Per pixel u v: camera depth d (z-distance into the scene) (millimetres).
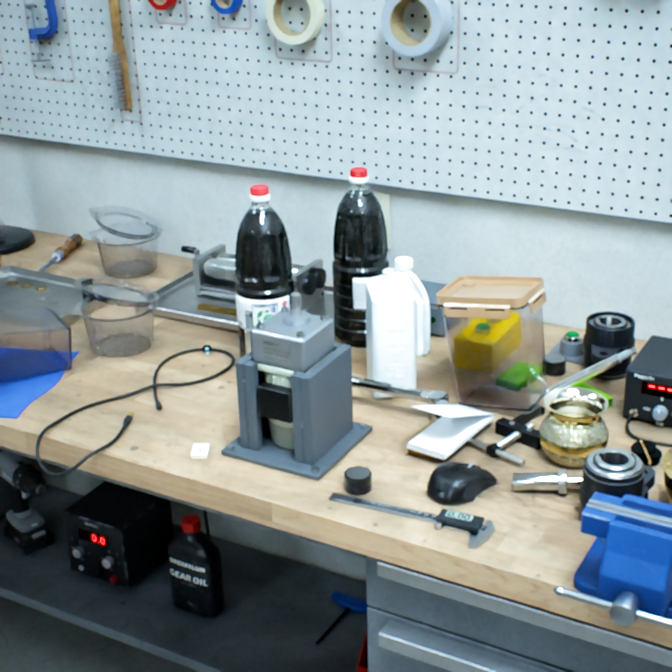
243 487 1627
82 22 2386
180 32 2274
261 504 1604
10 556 2692
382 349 1823
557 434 1630
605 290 2058
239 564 2637
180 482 1669
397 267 1984
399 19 2003
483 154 2049
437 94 2049
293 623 2437
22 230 2650
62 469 3006
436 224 2178
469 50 1989
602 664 1477
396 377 1846
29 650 2695
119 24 2318
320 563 2668
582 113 1931
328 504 1580
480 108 2019
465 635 1574
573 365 1961
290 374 1640
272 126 2249
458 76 2017
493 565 1442
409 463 1676
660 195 1918
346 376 1706
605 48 1872
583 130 1941
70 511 2550
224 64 2250
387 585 1611
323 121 2187
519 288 1767
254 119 2264
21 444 1819
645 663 1443
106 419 1827
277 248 1886
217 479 1649
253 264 1892
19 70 2523
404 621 1621
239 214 2403
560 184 1998
